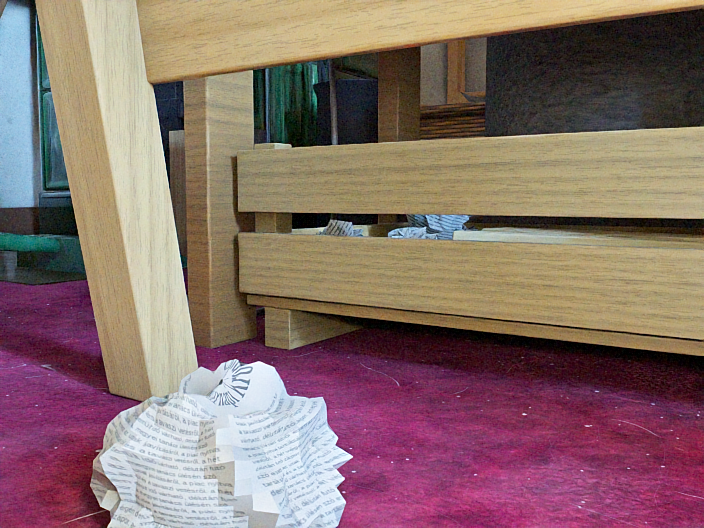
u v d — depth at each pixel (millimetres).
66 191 1628
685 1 203
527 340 523
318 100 1188
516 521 229
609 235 495
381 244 431
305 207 462
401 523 228
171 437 190
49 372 426
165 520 184
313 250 462
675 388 388
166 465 186
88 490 253
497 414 344
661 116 718
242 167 492
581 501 243
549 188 368
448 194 402
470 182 393
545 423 329
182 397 191
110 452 188
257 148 494
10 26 1684
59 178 1652
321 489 201
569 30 737
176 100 1361
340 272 450
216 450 178
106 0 318
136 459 188
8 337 534
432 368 437
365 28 266
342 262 449
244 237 496
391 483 260
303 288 469
